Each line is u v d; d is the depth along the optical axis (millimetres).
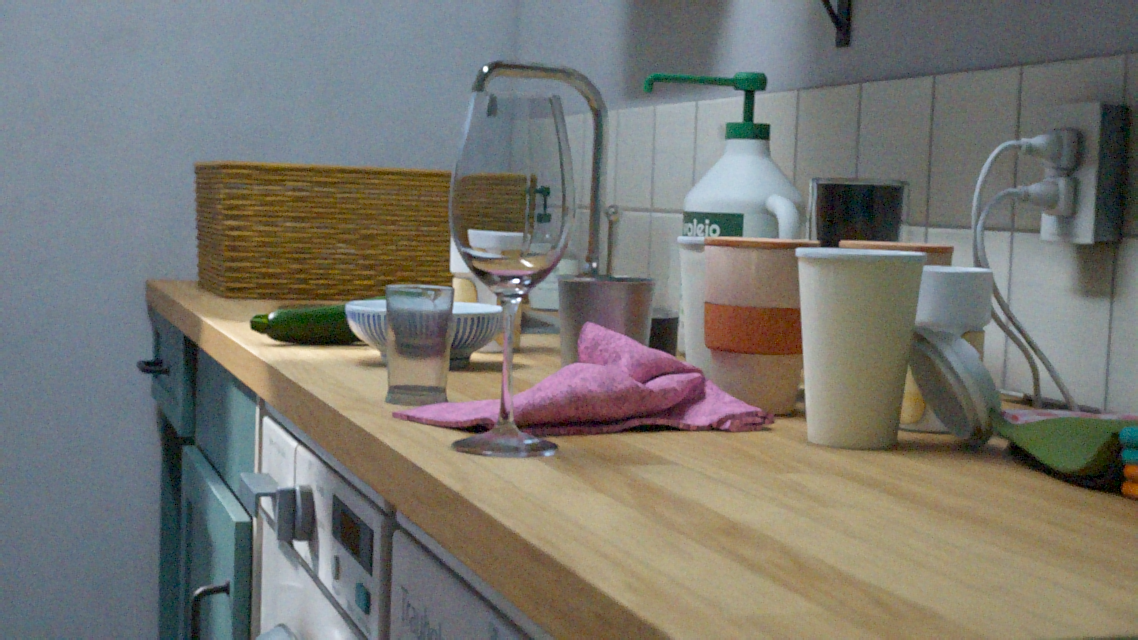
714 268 1315
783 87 2008
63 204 2817
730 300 1305
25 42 2778
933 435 1241
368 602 1291
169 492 2878
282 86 2918
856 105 1818
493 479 974
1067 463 1036
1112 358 1397
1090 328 1425
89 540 2875
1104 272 1408
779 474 1032
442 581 1084
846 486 997
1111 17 1418
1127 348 1379
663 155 2342
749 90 1783
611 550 789
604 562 762
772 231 1725
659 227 2353
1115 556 820
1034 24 1523
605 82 2596
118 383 2869
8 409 2815
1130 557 818
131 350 2872
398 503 1068
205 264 2658
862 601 705
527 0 2983
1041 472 1081
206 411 2283
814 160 1910
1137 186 1369
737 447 1141
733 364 1313
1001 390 1546
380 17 2963
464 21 3013
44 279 2817
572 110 2743
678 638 634
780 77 2016
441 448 1086
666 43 2361
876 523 882
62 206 2817
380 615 1264
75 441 2854
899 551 812
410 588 1166
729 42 2158
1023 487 1018
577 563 758
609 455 1083
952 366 1141
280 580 1714
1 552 2830
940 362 1152
